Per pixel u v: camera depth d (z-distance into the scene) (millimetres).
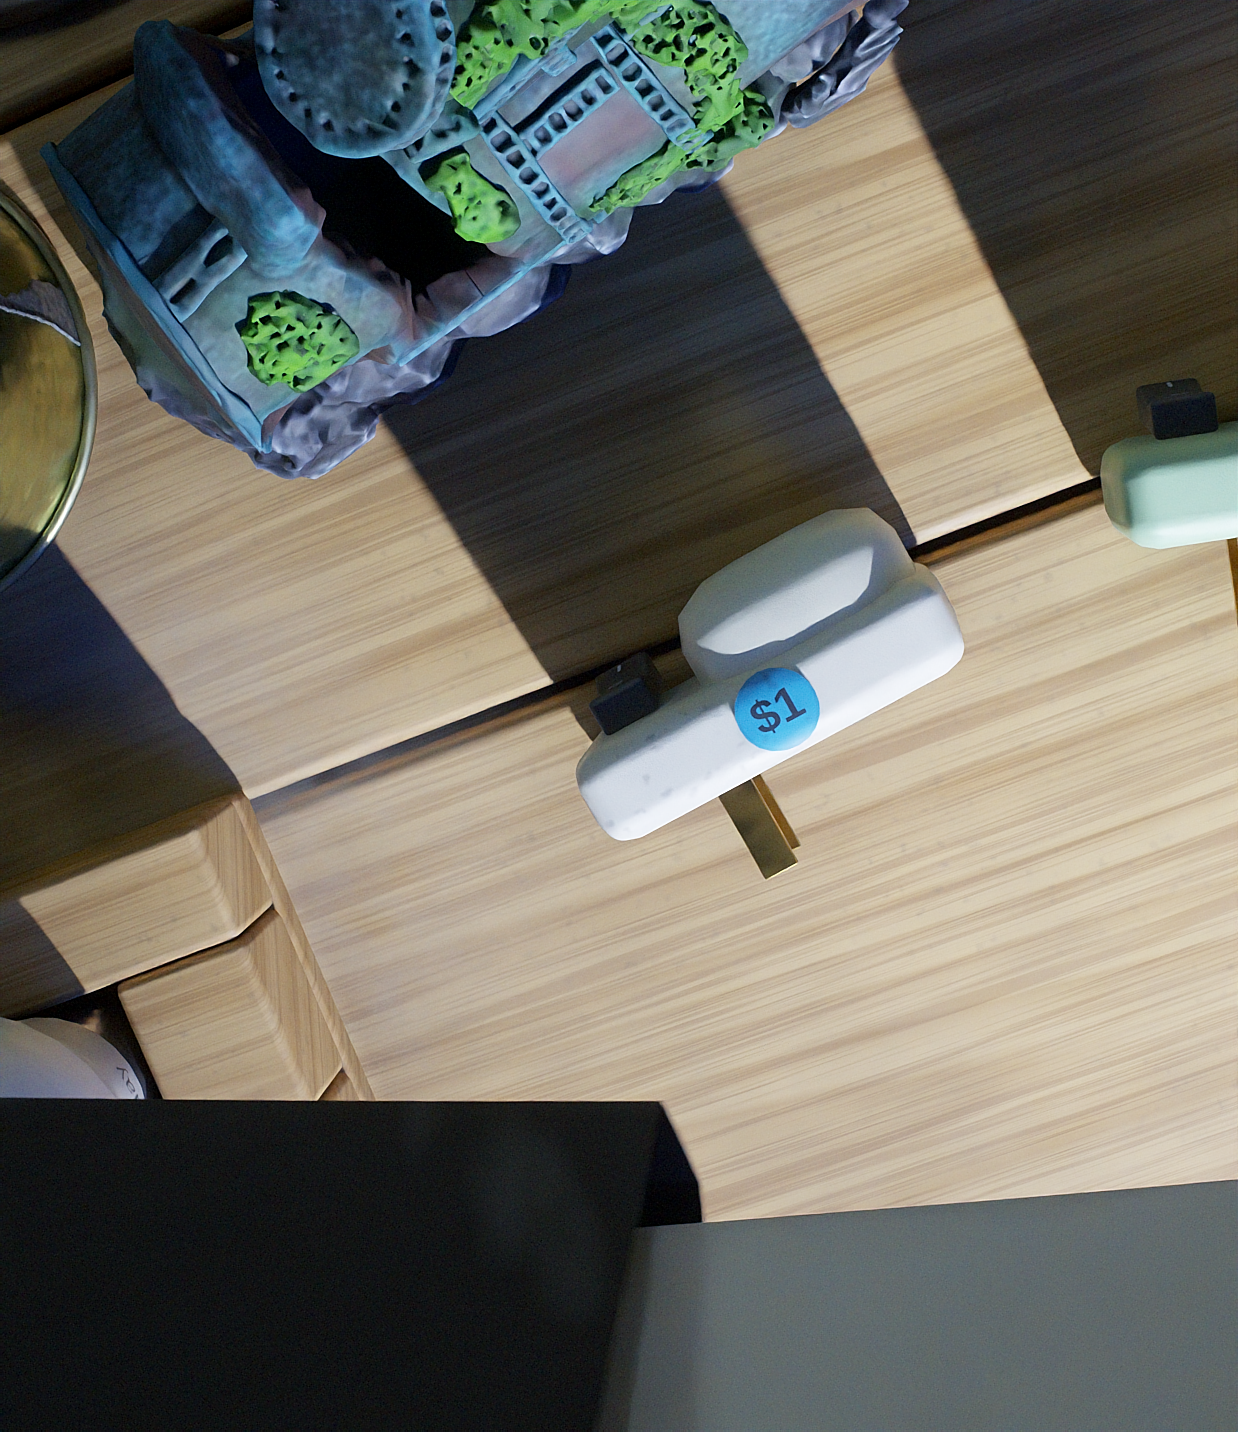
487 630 377
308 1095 361
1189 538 327
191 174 294
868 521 340
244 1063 360
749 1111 385
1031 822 371
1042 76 352
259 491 377
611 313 366
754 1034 382
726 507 369
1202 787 367
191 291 297
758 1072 383
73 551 383
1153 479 325
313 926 388
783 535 348
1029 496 363
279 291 301
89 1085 316
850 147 357
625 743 342
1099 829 370
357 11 261
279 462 365
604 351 367
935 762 372
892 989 378
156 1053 361
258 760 385
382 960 388
